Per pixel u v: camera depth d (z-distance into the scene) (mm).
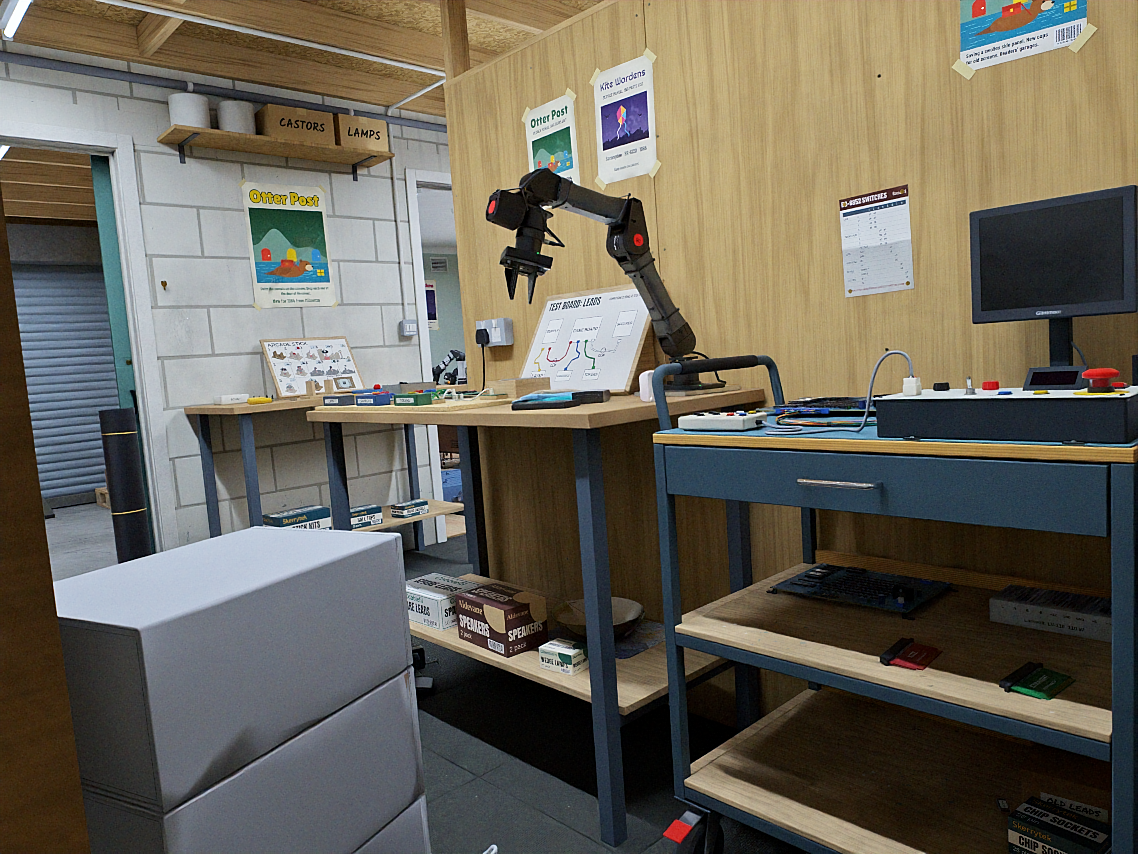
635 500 2262
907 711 1702
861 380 1734
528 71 2377
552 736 2137
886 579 1618
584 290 2313
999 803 1342
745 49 1844
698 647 1441
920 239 1608
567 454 2446
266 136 3593
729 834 1653
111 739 826
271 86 3838
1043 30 1409
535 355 2303
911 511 1126
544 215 1673
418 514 3891
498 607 1962
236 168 3742
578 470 1584
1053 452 988
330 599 1010
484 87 2531
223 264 3710
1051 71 1408
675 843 1487
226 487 3737
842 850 1271
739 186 1899
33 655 70
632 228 1768
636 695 1685
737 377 1965
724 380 1994
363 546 1073
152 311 3504
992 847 1241
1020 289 1371
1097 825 1180
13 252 6454
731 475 1344
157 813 804
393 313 4333
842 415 1522
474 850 1661
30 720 70
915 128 1590
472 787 1909
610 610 1613
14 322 69
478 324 2628
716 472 1366
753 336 1919
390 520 3806
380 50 3541
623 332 2079
